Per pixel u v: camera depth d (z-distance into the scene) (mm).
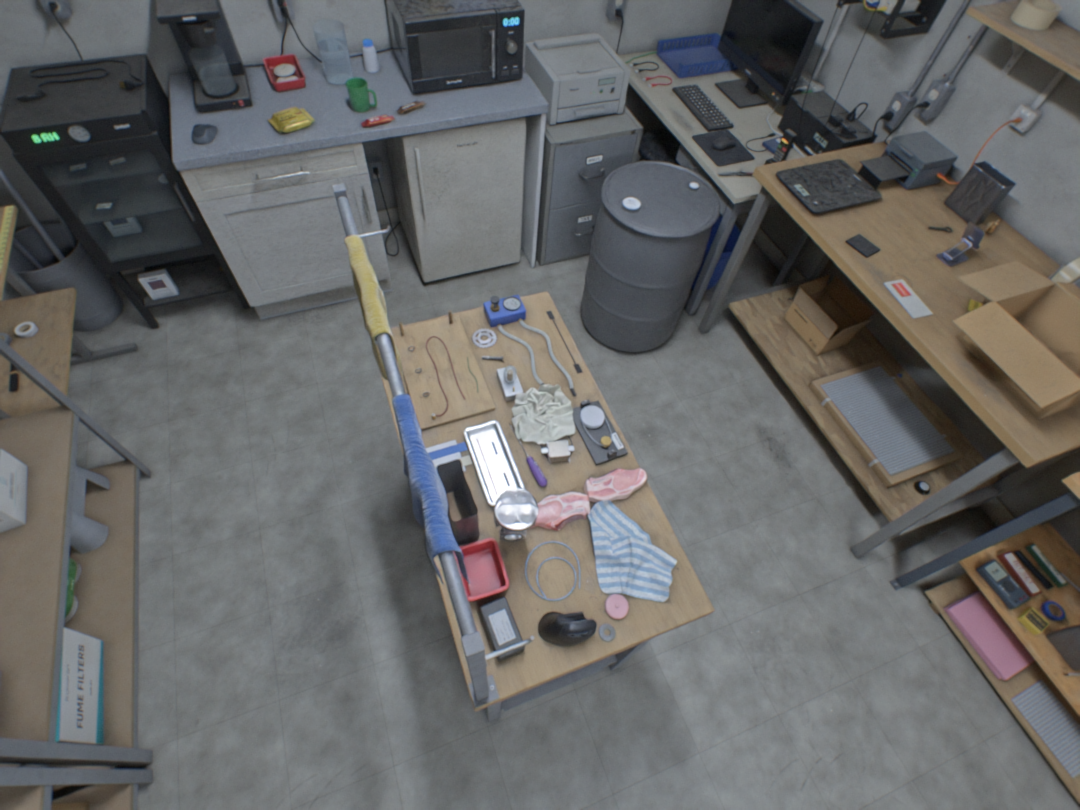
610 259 2313
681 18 2816
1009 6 1744
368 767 1745
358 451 2350
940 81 2043
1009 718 1914
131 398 2437
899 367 2496
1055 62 1567
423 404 1468
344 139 2083
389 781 1728
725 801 1743
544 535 1300
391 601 2023
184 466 2273
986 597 2061
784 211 2963
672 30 2850
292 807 1680
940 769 1820
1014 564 1961
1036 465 2039
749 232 2283
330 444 2362
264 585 2031
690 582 1257
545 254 2967
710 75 2780
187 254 2378
